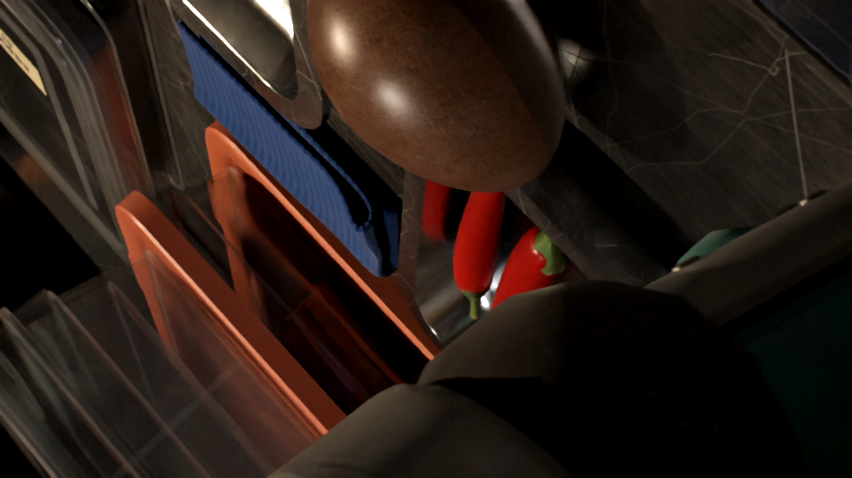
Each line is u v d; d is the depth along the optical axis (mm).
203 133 719
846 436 81
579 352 78
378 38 333
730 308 84
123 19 701
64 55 791
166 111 750
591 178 409
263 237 718
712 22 314
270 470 805
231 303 616
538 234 432
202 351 718
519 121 345
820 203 95
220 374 720
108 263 883
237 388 706
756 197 345
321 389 602
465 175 353
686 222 381
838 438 81
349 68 340
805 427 81
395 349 652
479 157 347
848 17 299
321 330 643
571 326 79
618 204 405
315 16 346
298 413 627
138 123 760
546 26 351
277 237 689
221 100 607
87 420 864
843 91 294
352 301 659
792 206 335
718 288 86
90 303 894
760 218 350
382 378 637
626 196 398
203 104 623
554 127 356
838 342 84
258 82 520
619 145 383
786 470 78
